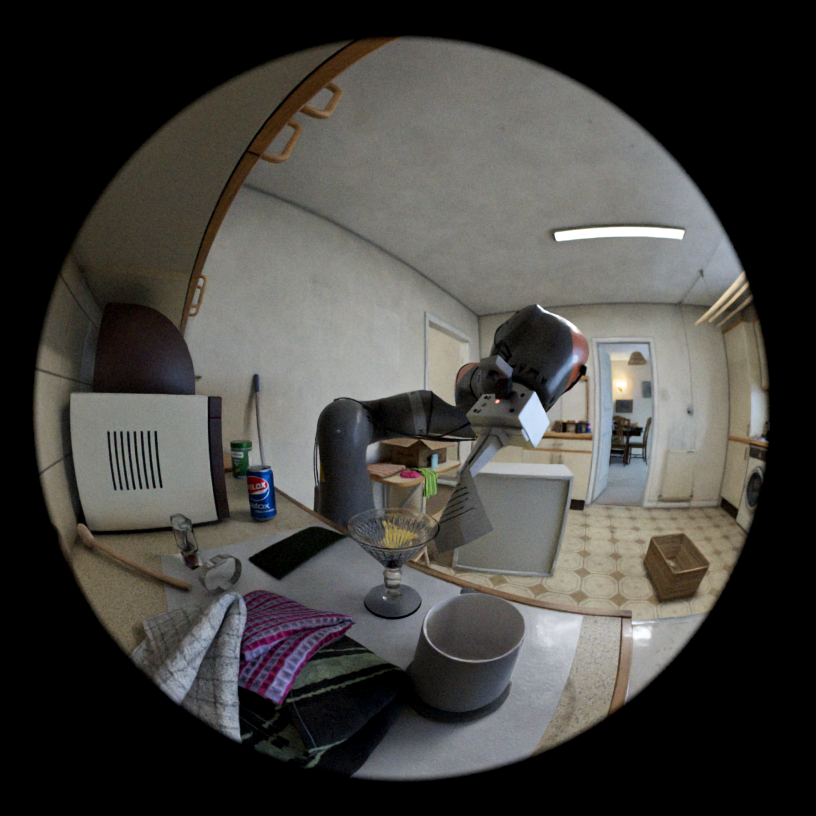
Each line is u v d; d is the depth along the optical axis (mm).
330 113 139
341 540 444
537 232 1442
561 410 2764
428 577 334
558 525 1355
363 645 193
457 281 2468
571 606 213
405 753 54
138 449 288
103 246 125
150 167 71
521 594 1213
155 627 94
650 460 1963
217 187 162
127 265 210
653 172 393
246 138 109
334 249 1539
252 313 1154
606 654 109
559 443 2534
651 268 1291
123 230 131
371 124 670
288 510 561
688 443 1592
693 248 699
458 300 2975
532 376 334
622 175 578
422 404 724
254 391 1197
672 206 518
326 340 1551
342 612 247
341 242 1579
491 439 326
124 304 259
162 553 249
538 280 2191
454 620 175
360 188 1168
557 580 1265
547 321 355
